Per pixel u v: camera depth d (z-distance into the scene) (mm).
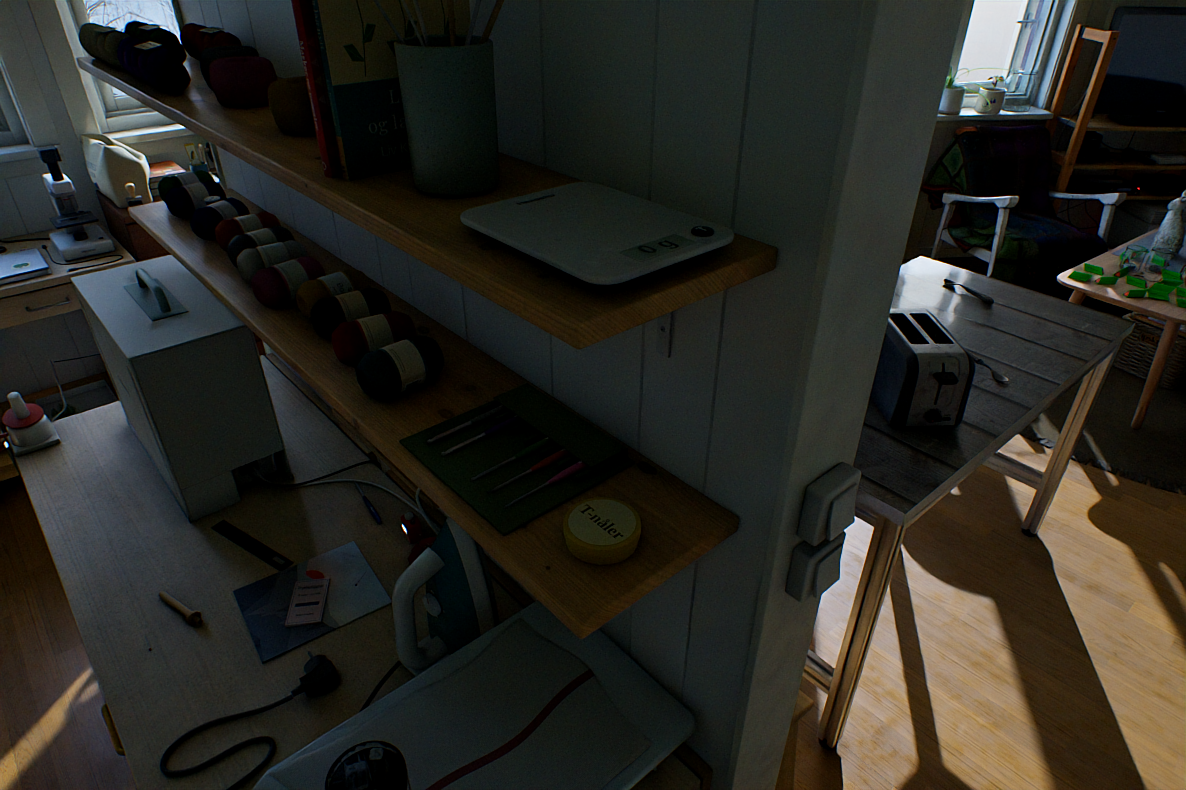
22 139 2596
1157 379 2860
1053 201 3987
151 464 1534
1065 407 3089
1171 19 3596
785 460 677
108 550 1324
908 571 2307
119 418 1674
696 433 774
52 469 1518
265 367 1868
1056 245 3492
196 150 2900
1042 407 1729
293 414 1691
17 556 2341
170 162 2794
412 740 920
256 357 1339
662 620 957
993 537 2437
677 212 623
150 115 2816
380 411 926
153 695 1077
